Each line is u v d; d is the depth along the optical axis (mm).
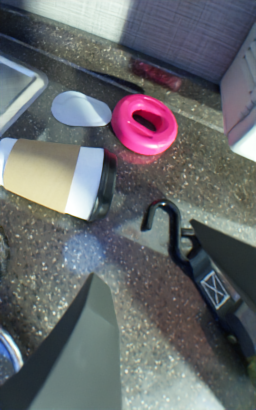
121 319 94
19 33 383
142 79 290
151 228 158
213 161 211
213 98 238
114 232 158
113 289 117
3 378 54
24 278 125
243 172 192
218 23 211
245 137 140
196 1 216
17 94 289
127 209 175
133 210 174
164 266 127
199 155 220
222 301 83
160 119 243
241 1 182
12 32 392
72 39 325
